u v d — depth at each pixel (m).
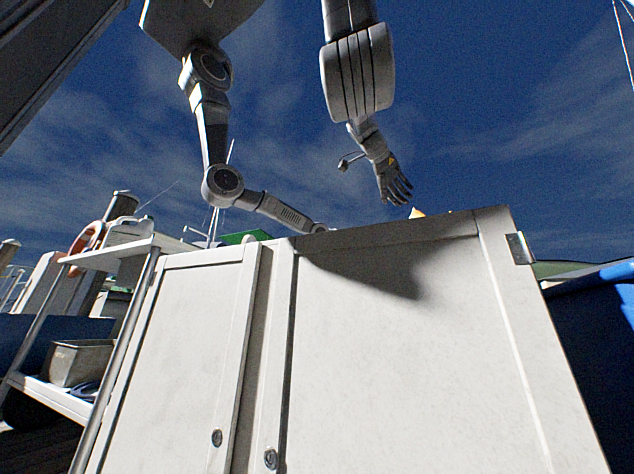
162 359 0.557
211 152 0.494
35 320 1.081
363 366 0.349
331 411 0.345
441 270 0.352
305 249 0.481
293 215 0.594
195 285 0.610
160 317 0.625
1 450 0.933
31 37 0.162
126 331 0.718
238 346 0.463
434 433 0.284
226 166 0.499
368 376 0.341
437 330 0.324
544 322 0.273
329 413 0.345
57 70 0.216
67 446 0.985
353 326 0.379
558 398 0.245
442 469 0.268
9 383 0.954
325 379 0.367
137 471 0.463
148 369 0.566
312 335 0.406
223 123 0.526
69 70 0.244
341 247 0.443
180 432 0.452
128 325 0.725
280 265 0.495
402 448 0.292
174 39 0.524
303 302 0.440
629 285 0.263
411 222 0.398
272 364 0.413
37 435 1.060
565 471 0.225
